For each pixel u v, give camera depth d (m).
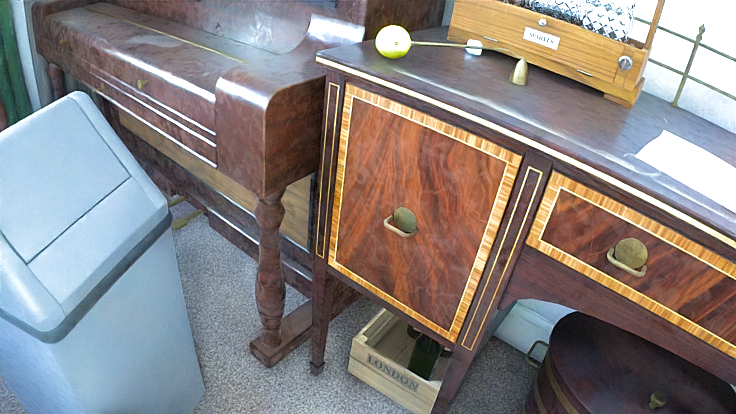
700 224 0.495
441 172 0.742
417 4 1.029
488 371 1.397
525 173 0.649
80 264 0.648
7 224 0.564
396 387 1.241
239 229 1.576
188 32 1.233
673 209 0.513
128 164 0.780
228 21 1.173
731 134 0.798
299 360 1.359
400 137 0.763
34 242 0.593
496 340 1.503
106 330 0.725
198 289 1.531
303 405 1.237
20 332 0.625
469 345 0.864
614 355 0.932
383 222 0.871
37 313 0.570
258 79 0.845
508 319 1.454
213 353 1.334
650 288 0.589
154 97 1.052
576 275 0.663
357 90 0.775
